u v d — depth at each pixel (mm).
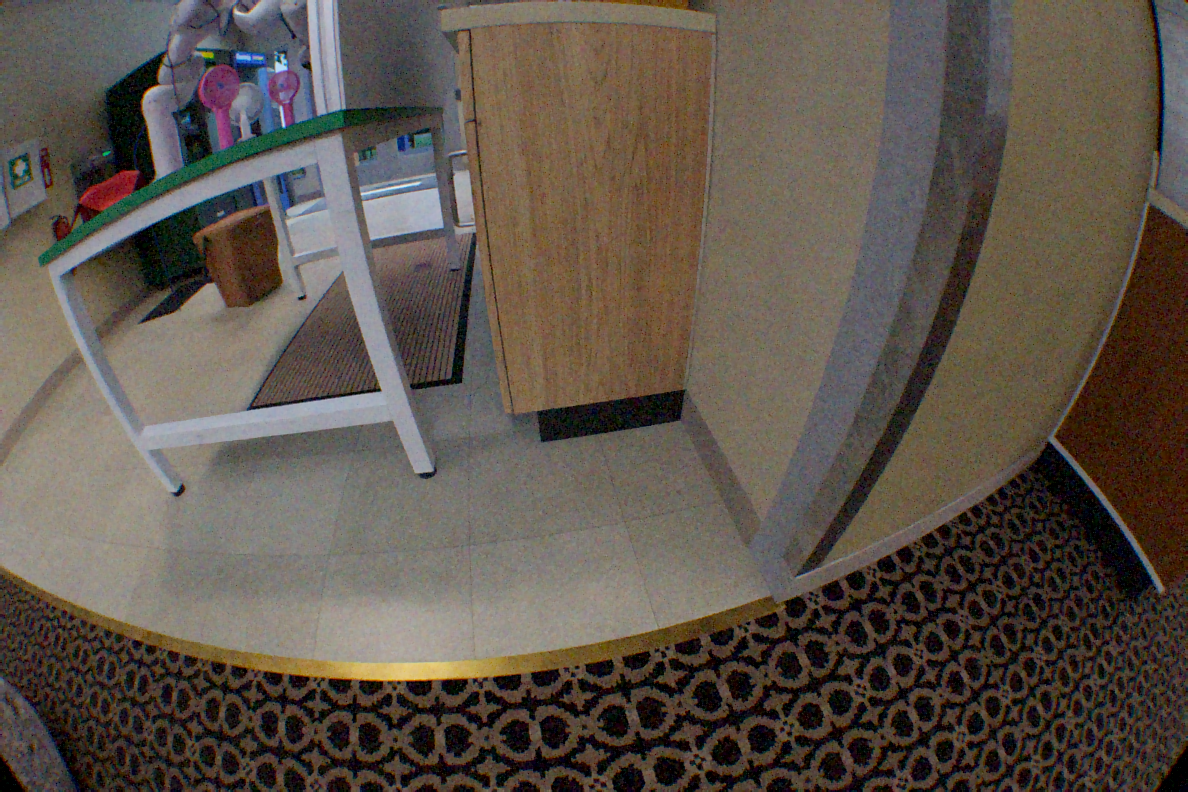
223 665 460
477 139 598
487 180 627
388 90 652
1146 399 379
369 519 788
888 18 240
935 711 392
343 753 399
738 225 636
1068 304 374
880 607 586
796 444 561
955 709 379
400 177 4552
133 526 649
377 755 410
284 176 3330
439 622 619
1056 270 318
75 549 511
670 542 755
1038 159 220
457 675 542
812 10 330
